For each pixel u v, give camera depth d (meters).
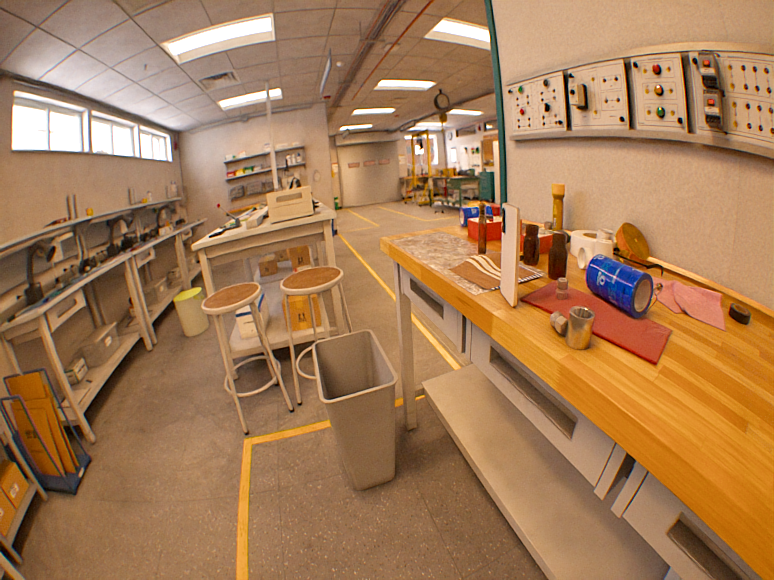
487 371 0.614
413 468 1.186
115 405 1.485
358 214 9.188
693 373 0.245
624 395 0.263
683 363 0.269
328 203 6.157
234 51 2.403
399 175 11.762
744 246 0.311
